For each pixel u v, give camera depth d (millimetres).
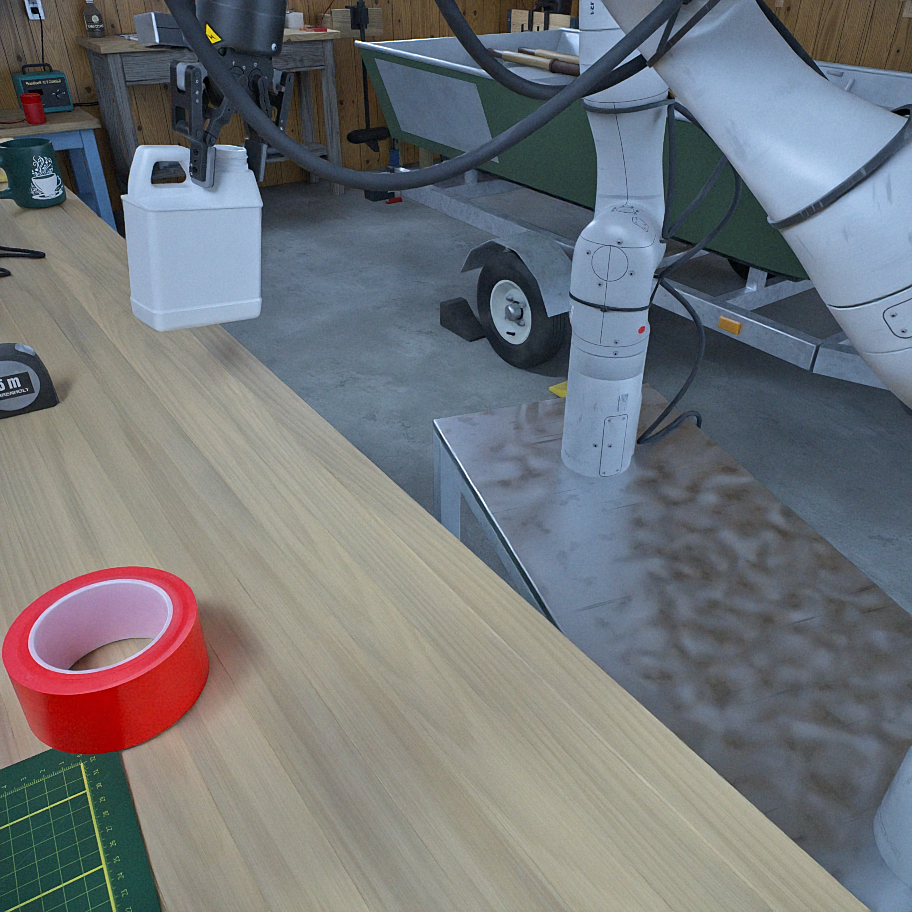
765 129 378
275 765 464
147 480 702
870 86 2809
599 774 461
